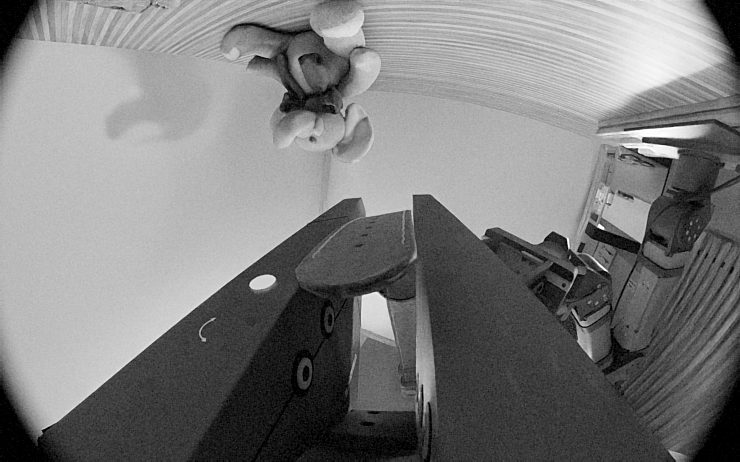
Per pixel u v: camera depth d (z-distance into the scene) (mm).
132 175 305
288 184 771
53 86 129
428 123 744
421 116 745
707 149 109
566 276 153
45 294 165
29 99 106
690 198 138
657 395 634
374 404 1574
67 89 150
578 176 580
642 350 207
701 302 574
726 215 487
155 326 394
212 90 411
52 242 177
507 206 714
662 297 181
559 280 155
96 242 256
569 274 151
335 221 65
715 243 538
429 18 203
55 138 156
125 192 299
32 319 140
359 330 75
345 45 239
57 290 186
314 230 60
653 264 192
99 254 263
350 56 260
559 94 307
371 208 915
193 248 486
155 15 148
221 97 440
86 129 199
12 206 115
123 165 283
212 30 231
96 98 197
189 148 412
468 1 149
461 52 285
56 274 185
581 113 348
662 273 174
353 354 65
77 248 221
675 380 547
